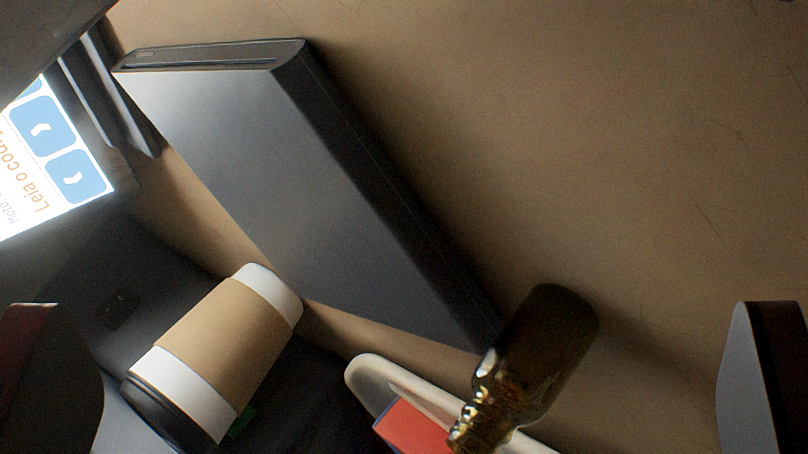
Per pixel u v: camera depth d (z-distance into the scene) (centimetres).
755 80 18.9
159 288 61.3
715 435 33.1
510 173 28.4
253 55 31.1
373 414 54.5
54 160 47.3
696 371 30.3
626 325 31.1
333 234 36.9
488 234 32.4
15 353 11.0
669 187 23.8
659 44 20.0
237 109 33.3
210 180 41.6
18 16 16.1
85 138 47.1
